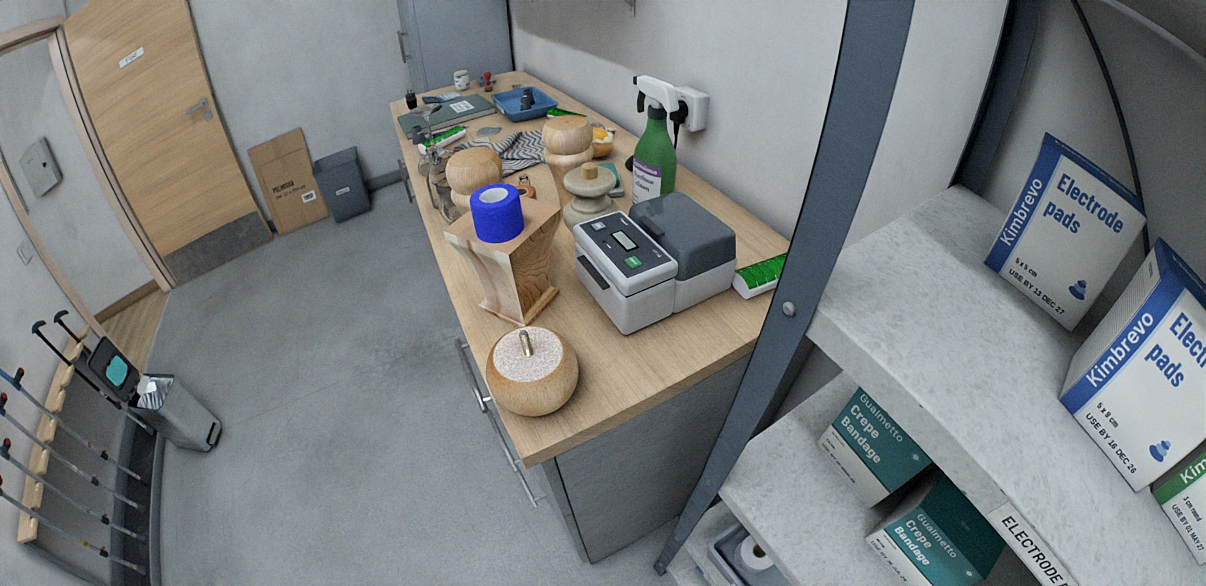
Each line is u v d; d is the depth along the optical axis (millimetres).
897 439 381
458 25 1500
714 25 708
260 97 1868
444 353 1679
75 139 1029
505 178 927
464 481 1278
